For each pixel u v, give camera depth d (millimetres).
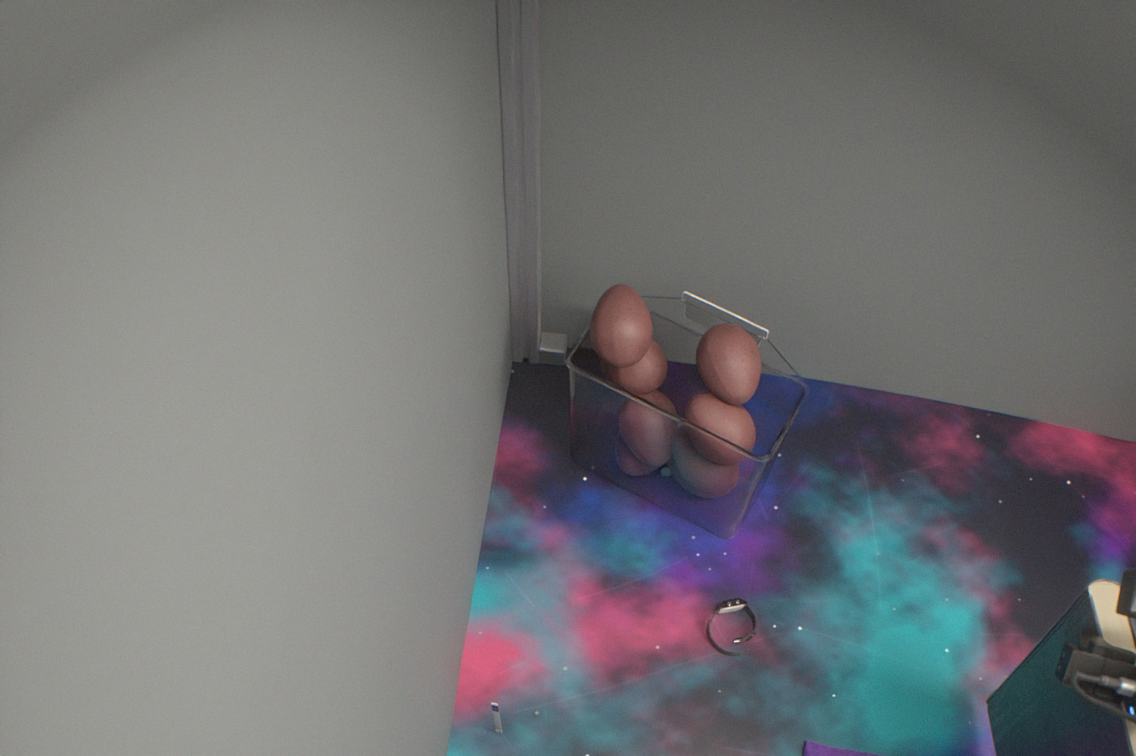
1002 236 806
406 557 632
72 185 186
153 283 235
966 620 996
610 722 963
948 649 987
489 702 968
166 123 220
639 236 895
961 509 1031
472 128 627
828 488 1035
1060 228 778
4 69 151
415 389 585
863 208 811
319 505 422
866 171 768
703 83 706
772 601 999
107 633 244
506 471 1036
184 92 225
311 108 320
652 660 980
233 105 256
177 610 288
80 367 208
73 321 201
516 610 994
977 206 778
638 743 958
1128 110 634
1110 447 1059
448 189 585
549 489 1031
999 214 781
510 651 982
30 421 192
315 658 449
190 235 250
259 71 267
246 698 361
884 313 945
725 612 986
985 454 1051
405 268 509
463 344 733
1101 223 758
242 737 362
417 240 525
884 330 970
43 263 183
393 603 610
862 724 965
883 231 834
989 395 1040
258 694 375
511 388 1065
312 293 364
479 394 856
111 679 250
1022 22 586
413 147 477
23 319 181
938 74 651
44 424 198
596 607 995
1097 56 595
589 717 964
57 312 193
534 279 935
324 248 368
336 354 411
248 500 334
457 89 556
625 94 729
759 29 645
